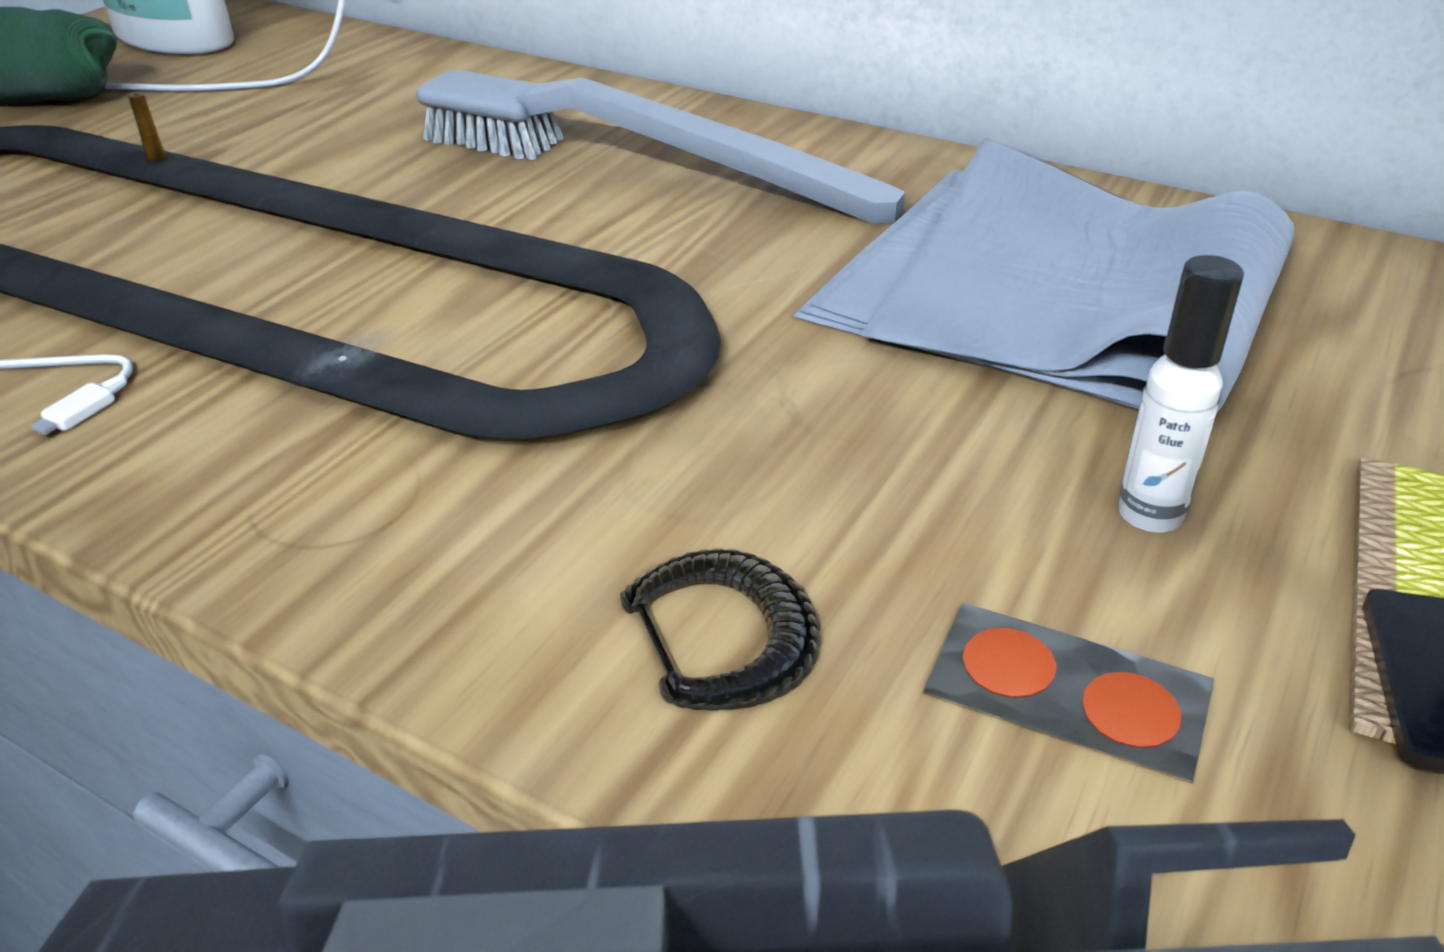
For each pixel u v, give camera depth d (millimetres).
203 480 424
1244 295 471
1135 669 348
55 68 682
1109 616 367
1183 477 383
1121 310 494
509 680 348
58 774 596
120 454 436
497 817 326
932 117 665
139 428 449
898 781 319
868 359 483
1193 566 384
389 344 495
